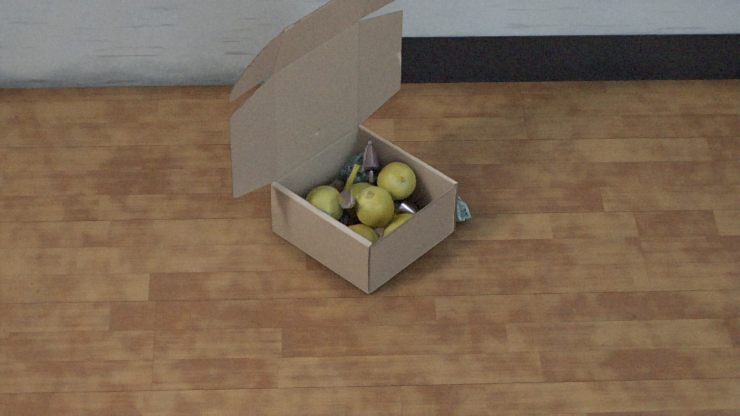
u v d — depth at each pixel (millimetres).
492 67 3344
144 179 3148
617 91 3354
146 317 2902
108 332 2876
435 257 3017
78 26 3246
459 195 3132
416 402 2779
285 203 2982
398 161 3065
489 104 3318
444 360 2845
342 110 3037
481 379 2817
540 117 3293
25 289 2943
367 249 2884
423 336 2883
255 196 3121
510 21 3284
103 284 2955
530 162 3200
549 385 2810
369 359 2844
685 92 3356
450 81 3361
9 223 3059
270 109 2882
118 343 2859
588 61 3345
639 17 3291
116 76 3322
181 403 2768
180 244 3029
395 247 2941
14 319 2893
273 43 2763
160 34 3266
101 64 3303
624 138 3254
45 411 2751
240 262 3000
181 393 2784
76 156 3189
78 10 3224
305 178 3049
